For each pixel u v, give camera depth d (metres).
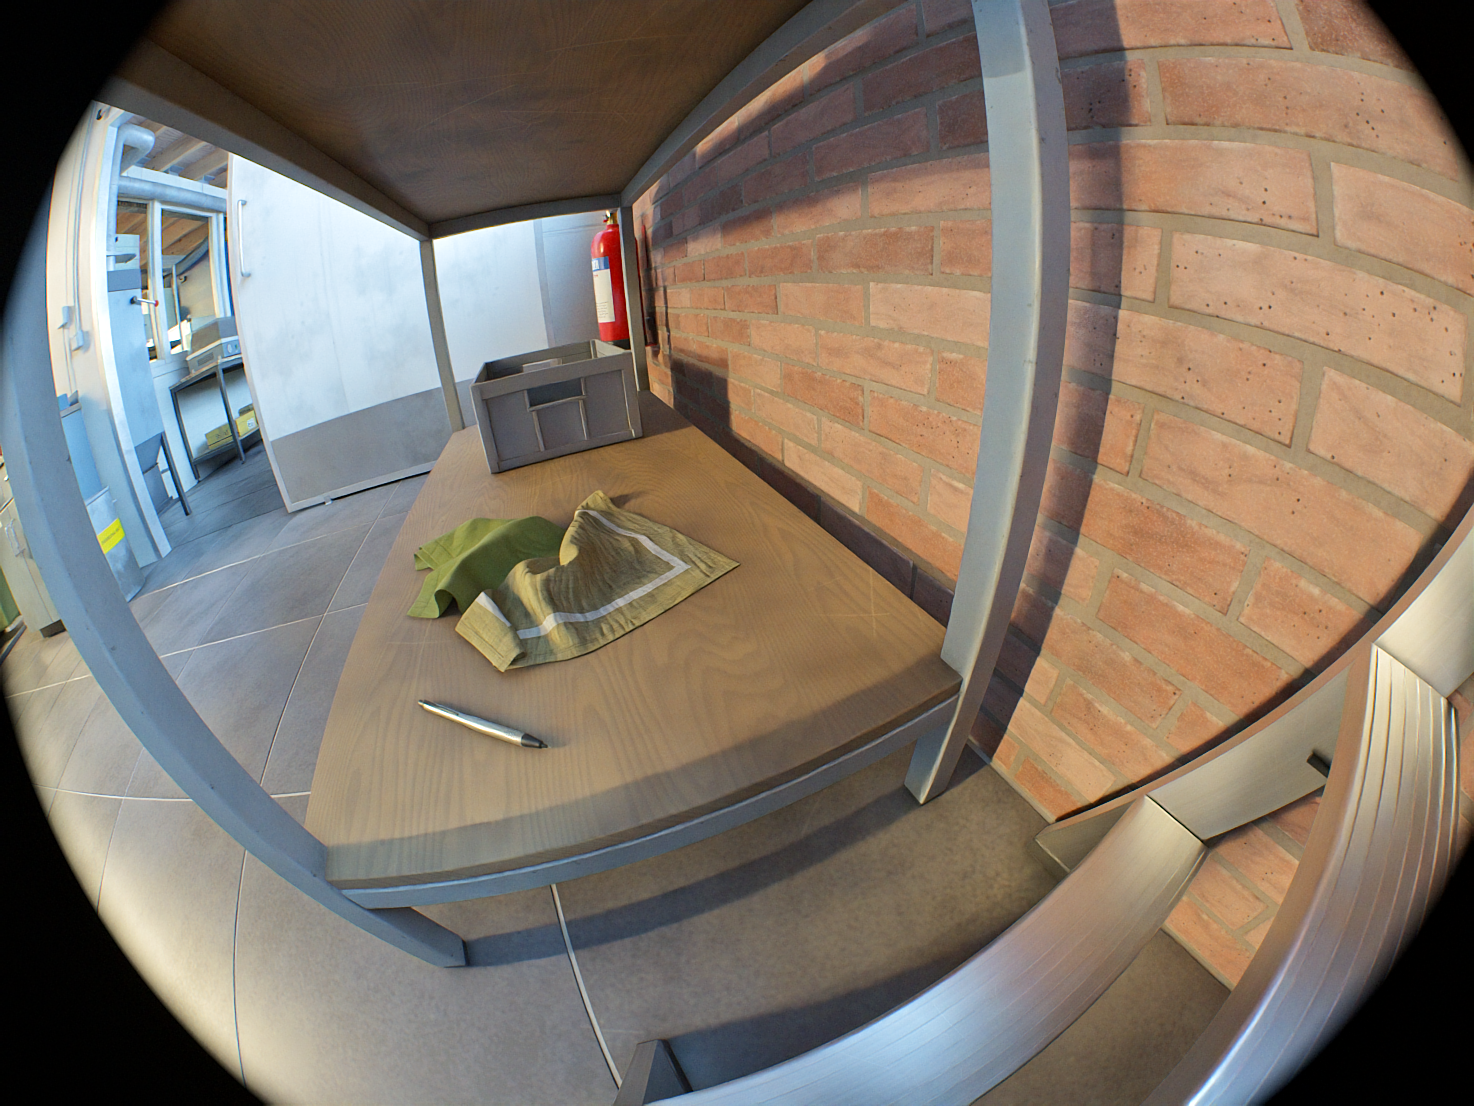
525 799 0.250
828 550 0.515
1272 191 0.119
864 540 0.634
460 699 0.325
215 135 0.110
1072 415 0.312
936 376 0.443
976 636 0.315
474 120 0.400
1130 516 0.283
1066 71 0.199
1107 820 0.263
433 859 0.195
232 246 0.754
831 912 0.337
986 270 0.345
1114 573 0.303
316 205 0.894
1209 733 0.224
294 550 0.983
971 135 0.300
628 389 0.848
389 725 0.288
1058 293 0.214
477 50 0.247
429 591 0.457
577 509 0.609
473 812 0.234
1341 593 0.133
